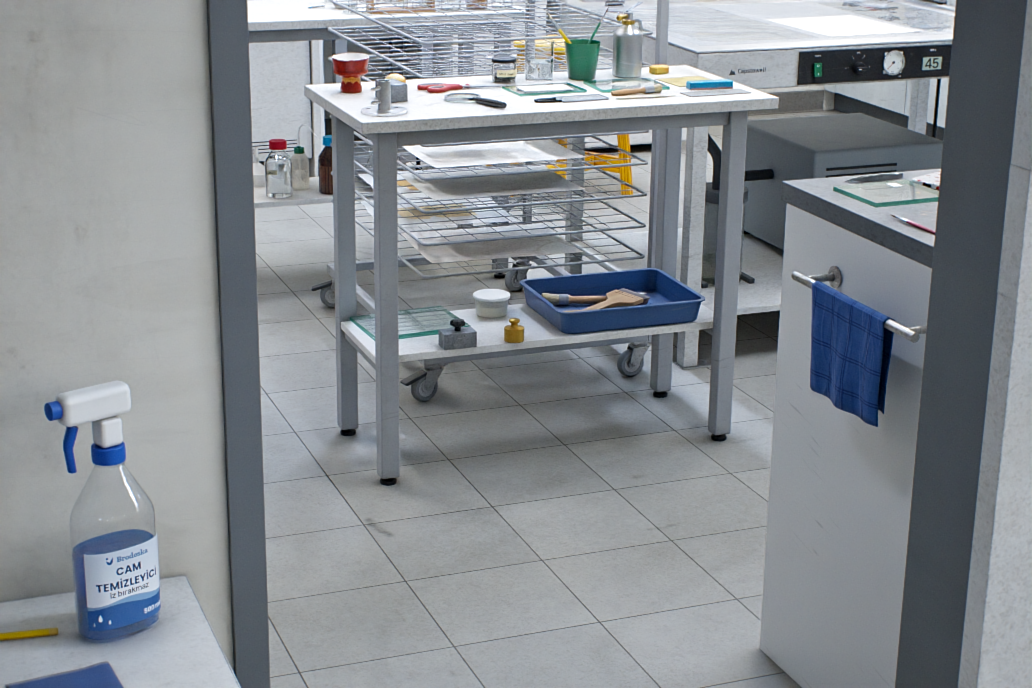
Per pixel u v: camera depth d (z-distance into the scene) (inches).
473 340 162.74
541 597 141.08
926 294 108.01
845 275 116.53
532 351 185.30
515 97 160.98
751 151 219.27
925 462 96.30
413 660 130.98
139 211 71.53
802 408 123.63
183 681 67.59
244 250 73.26
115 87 69.73
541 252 188.23
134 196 71.28
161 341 73.47
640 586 143.18
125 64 69.61
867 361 109.70
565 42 169.41
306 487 161.73
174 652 69.76
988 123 88.02
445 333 161.96
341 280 168.82
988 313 89.61
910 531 98.39
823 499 122.19
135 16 69.20
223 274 73.24
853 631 120.22
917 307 109.06
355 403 173.14
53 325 71.65
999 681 91.97
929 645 97.77
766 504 159.31
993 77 87.27
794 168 209.88
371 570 145.39
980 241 89.63
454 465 167.19
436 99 159.55
